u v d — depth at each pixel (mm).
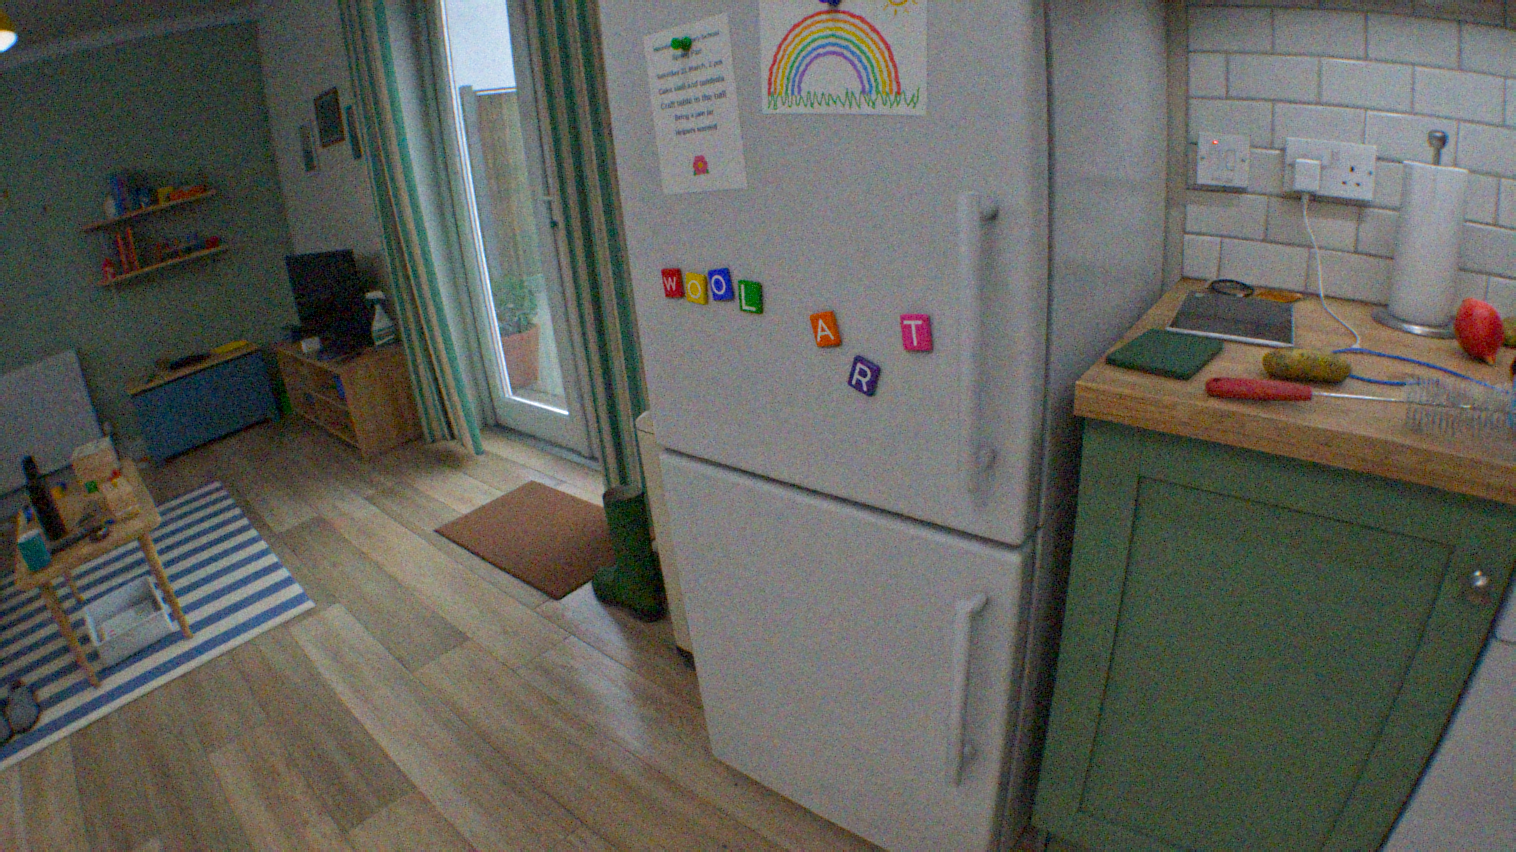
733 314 960
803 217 837
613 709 1640
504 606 2044
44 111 2640
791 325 907
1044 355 757
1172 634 840
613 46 918
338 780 1421
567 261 2086
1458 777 619
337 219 3416
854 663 1060
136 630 1814
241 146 3635
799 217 841
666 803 1378
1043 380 768
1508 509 539
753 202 873
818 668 1115
